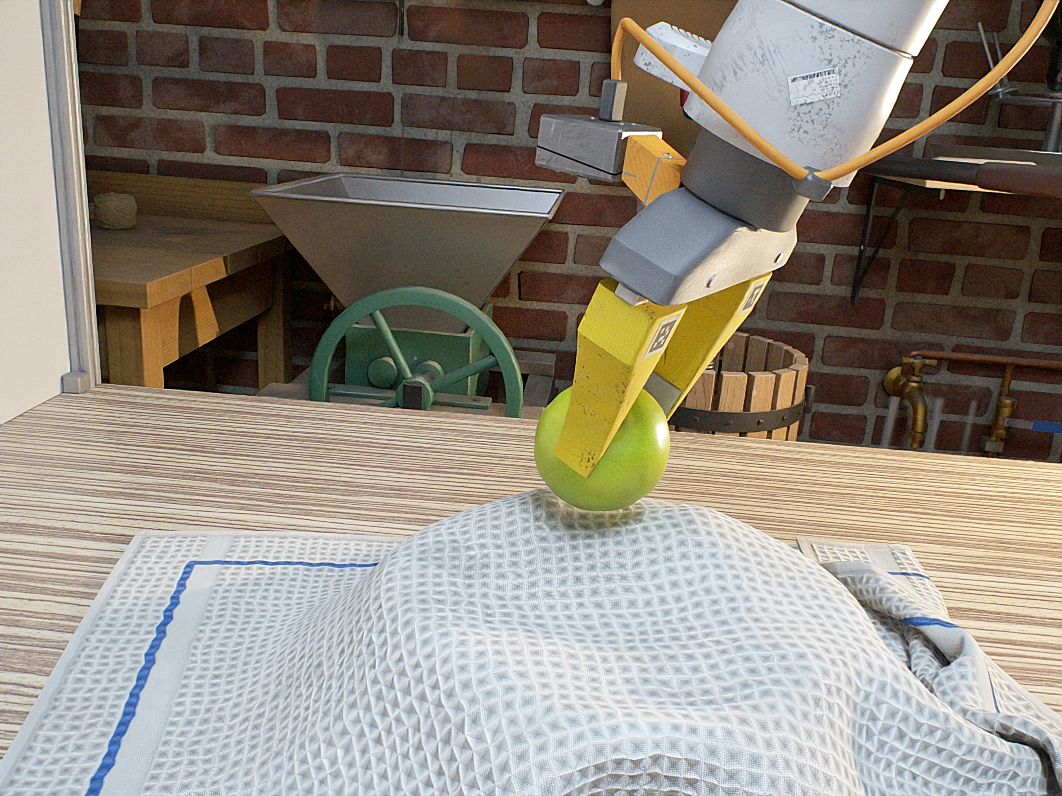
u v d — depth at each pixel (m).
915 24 0.324
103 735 0.431
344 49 1.607
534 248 1.680
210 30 1.619
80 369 0.919
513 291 1.711
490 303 1.565
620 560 0.453
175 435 0.814
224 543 0.622
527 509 0.483
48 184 0.850
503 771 0.335
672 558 0.451
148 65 1.646
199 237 1.463
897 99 1.557
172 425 0.838
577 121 0.397
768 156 0.337
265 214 1.668
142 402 0.892
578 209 1.654
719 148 0.361
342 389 1.348
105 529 0.635
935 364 1.591
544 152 0.408
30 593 0.550
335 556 0.615
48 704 0.450
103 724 0.439
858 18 0.318
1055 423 1.605
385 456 0.801
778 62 0.329
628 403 0.387
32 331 0.844
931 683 0.484
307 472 0.755
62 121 0.849
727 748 0.339
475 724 0.353
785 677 0.375
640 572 0.446
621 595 0.436
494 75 1.598
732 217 0.366
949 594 0.629
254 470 0.752
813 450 0.893
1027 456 1.718
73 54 0.839
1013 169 0.998
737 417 1.311
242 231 1.557
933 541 0.710
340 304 1.742
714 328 0.445
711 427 1.315
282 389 1.354
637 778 0.341
